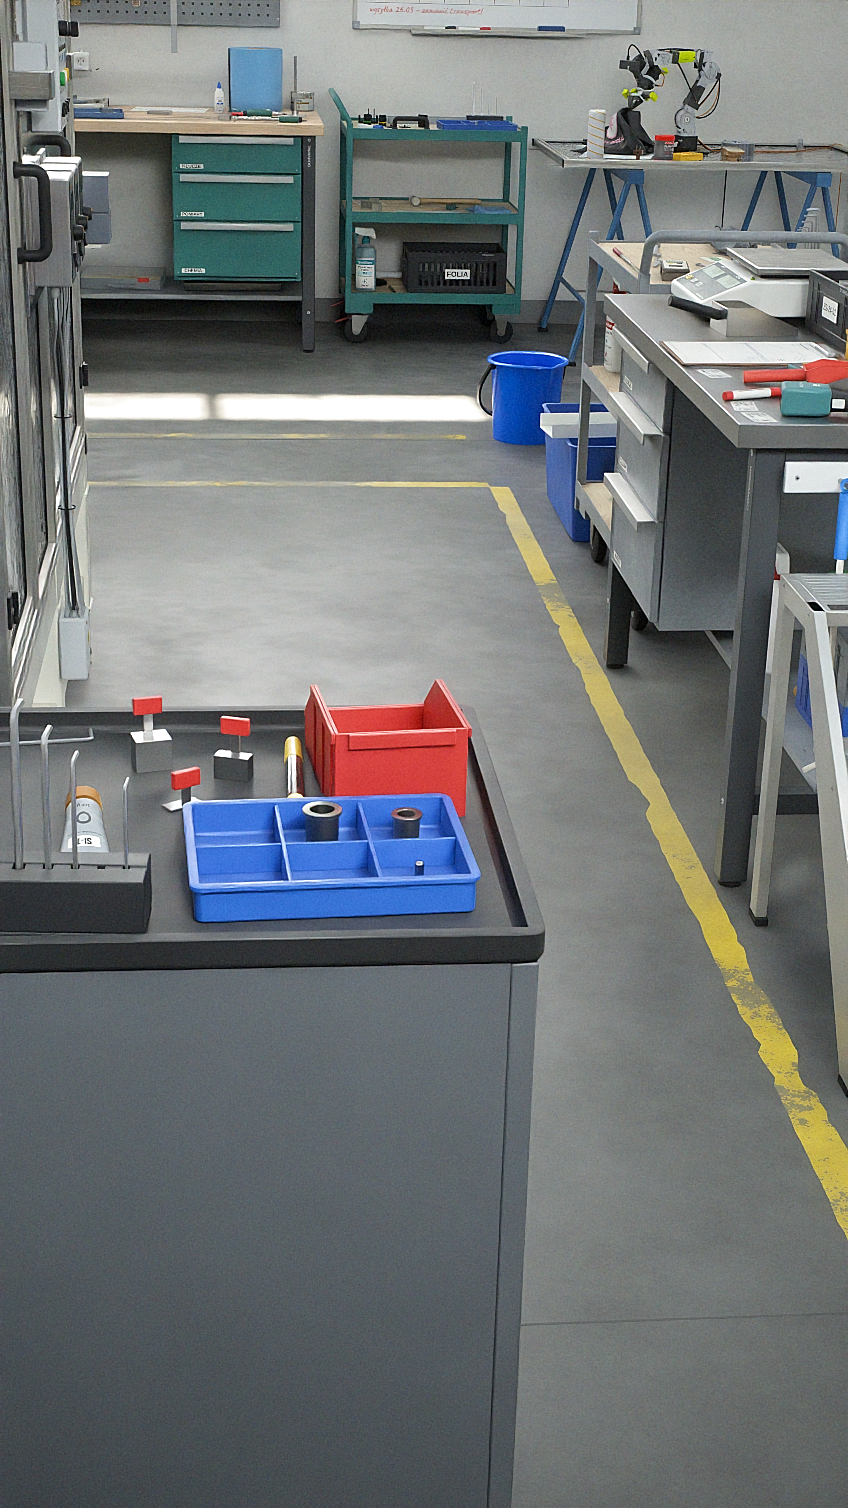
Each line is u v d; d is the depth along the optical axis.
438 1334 1.539
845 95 8.879
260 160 8.054
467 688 4.696
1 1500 1.559
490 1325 1.540
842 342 3.999
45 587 3.644
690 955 3.492
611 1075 3.118
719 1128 2.987
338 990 1.425
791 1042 3.224
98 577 5.420
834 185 9.015
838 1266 2.683
